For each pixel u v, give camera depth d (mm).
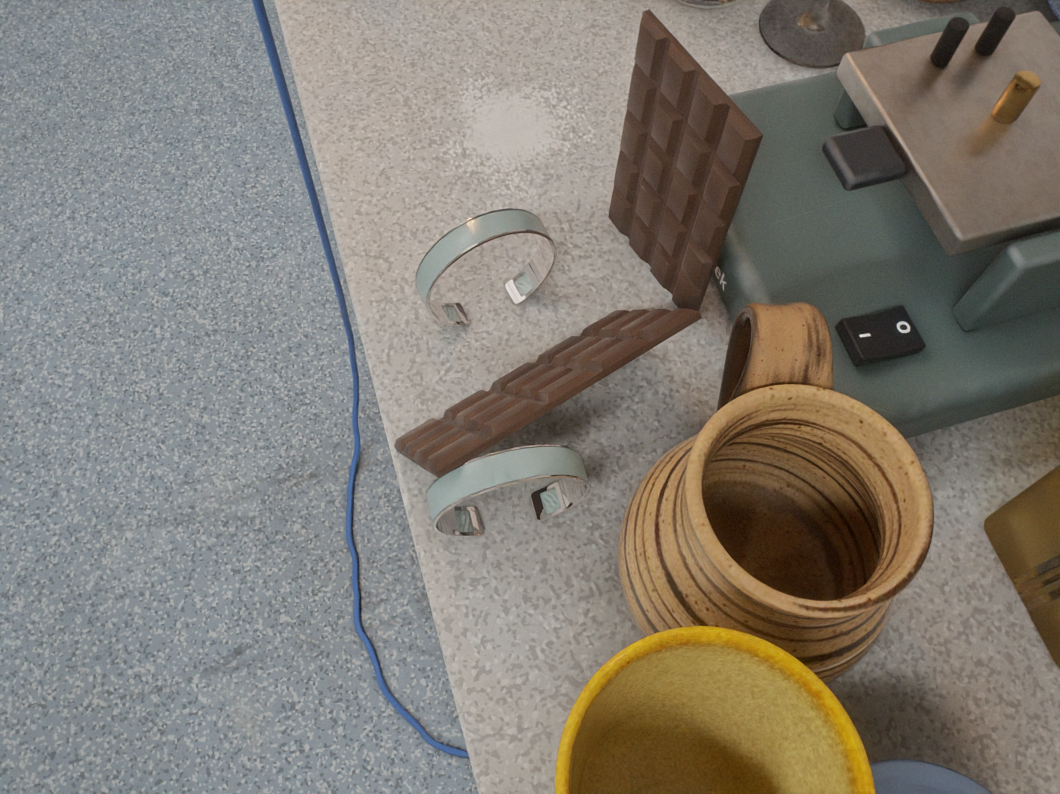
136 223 1548
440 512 325
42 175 1592
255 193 1579
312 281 1500
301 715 1197
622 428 388
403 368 400
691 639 243
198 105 1668
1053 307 369
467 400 382
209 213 1559
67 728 1187
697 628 242
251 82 1694
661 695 297
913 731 335
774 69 483
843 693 341
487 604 354
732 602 277
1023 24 367
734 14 501
